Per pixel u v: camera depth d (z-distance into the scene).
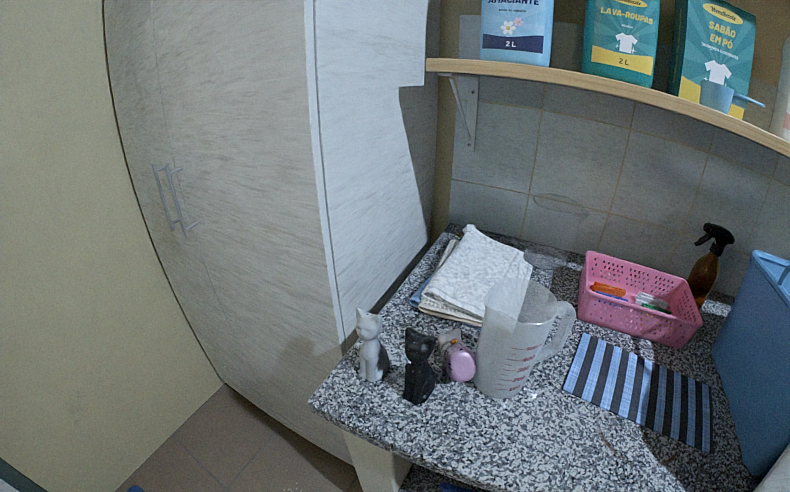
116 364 0.776
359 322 0.370
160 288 0.932
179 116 0.456
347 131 0.406
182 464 0.907
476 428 0.344
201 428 1.072
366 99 0.424
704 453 0.244
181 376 1.059
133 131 0.582
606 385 0.375
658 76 0.436
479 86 0.628
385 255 0.619
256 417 1.166
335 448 0.904
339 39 0.332
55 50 0.390
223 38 0.332
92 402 0.675
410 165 0.624
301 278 0.491
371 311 0.620
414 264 0.793
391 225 0.611
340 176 0.419
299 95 0.327
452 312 0.504
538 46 0.405
